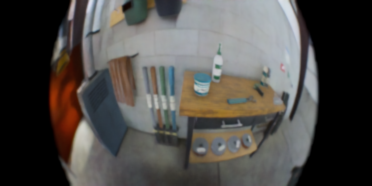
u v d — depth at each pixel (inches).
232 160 37.09
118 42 27.25
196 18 23.44
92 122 18.98
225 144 35.28
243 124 20.75
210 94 20.52
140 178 29.24
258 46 23.23
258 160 30.08
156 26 25.28
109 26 22.62
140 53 29.88
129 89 31.83
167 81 34.63
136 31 25.83
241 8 18.10
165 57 30.37
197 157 33.79
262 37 20.61
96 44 25.48
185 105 17.48
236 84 25.16
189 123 20.81
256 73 28.77
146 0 18.34
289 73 19.38
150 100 35.13
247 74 29.82
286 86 25.53
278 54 19.97
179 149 45.32
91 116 18.77
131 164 33.79
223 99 19.08
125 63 26.56
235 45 25.67
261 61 25.86
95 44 25.28
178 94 36.94
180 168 36.87
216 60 22.57
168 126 41.21
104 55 29.50
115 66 27.20
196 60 30.09
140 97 39.41
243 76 30.51
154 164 37.14
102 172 19.02
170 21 24.45
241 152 32.04
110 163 28.07
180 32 26.08
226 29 23.68
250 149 31.59
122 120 44.95
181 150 44.88
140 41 27.70
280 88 28.31
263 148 34.77
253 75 29.48
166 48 28.86
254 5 14.57
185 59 30.25
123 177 25.76
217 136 41.59
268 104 16.90
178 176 33.50
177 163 38.94
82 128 30.23
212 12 21.70
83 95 13.73
